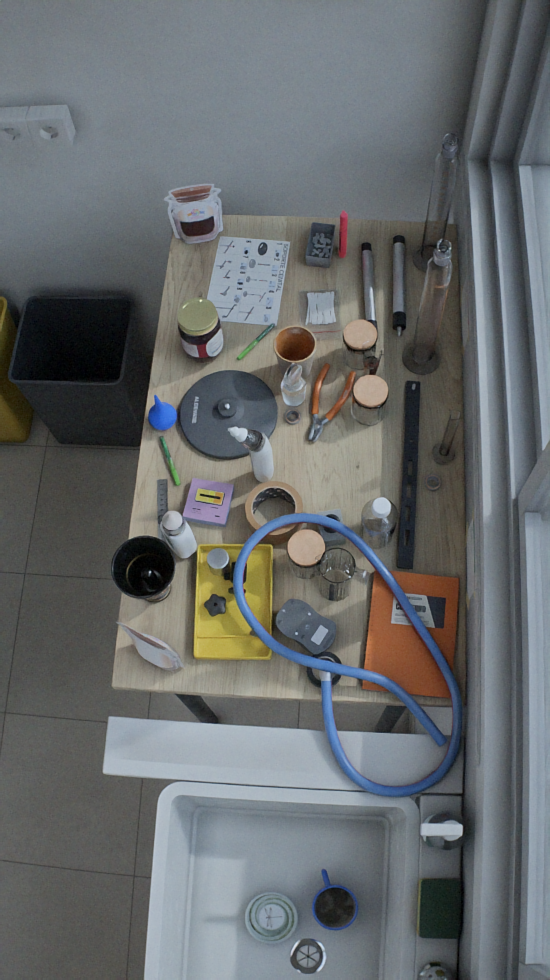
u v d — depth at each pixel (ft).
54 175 6.296
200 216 5.740
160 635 4.967
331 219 6.023
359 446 5.375
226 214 6.676
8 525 8.319
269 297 5.786
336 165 6.098
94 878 7.108
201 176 6.276
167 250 7.137
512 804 4.008
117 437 8.380
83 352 8.446
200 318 5.245
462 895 4.390
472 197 5.390
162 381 5.570
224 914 5.037
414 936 4.330
